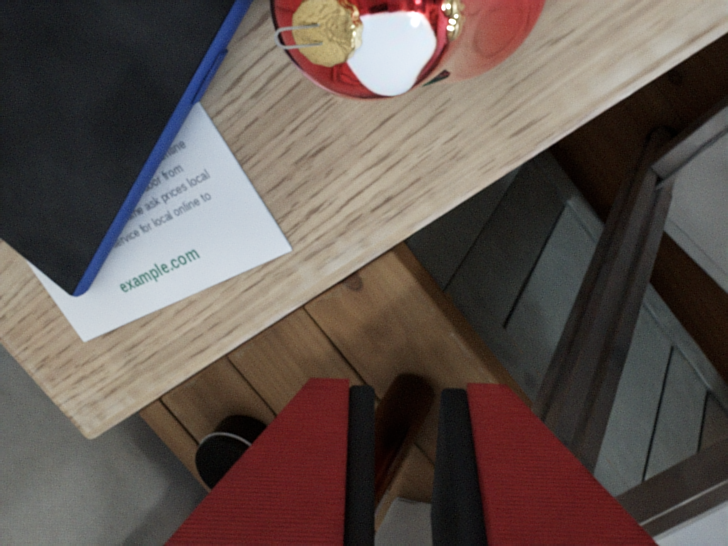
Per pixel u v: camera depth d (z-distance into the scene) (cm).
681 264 116.3
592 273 83.3
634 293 80.0
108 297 33.4
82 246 31.3
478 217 91.2
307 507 6.1
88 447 95.9
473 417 7.0
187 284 31.6
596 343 71.7
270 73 26.7
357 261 28.6
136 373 34.9
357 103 26.1
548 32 23.1
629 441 92.8
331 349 84.5
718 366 120.8
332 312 82.4
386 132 26.1
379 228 27.7
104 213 30.2
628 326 76.1
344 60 18.5
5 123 30.0
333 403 7.1
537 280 94.7
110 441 98.0
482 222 91.3
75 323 34.7
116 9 26.4
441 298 79.0
